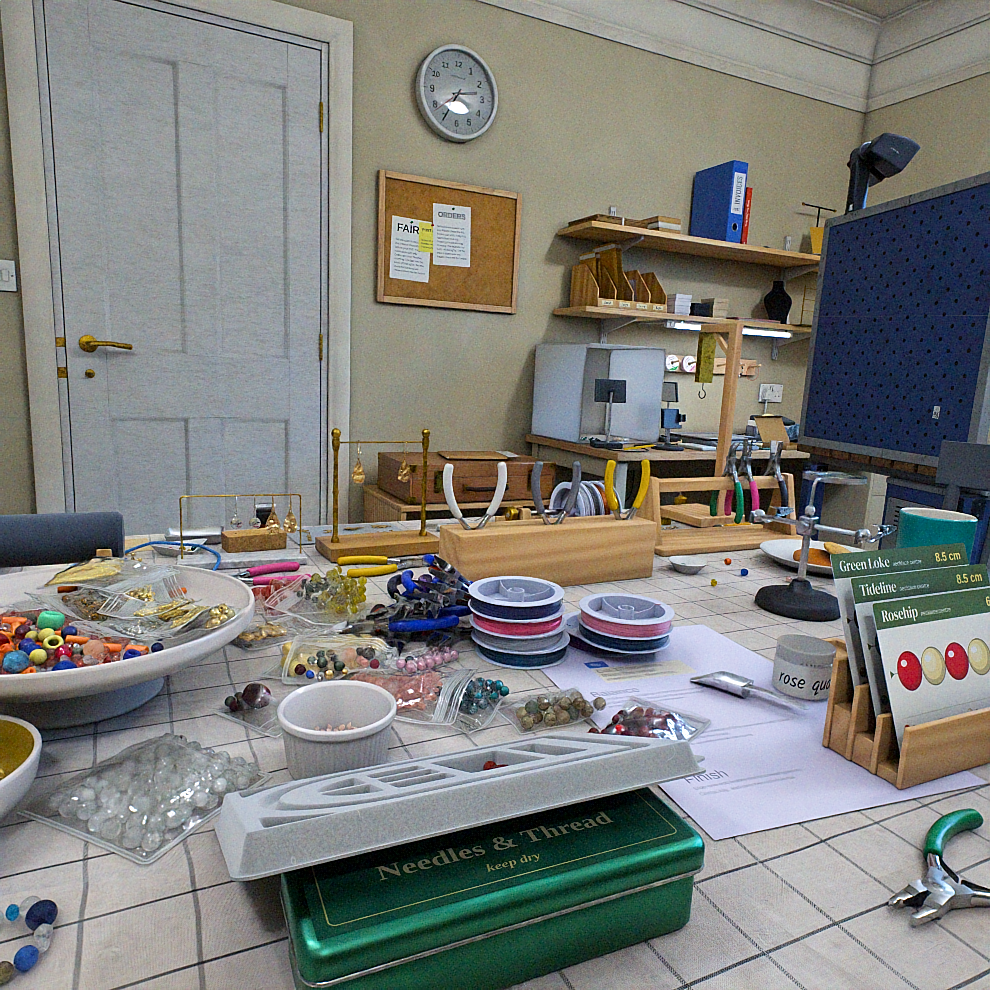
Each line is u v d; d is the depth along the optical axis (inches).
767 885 14.33
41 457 87.03
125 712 19.87
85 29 82.44
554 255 113.09
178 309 91.87
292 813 11.87
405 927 10.54
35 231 82.97
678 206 121.63
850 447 70.06
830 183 135.56
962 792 18.02
